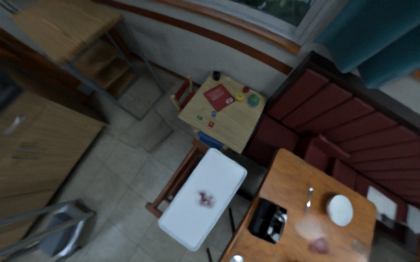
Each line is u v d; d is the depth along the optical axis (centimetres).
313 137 78.5
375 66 35.5
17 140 65.4
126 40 143.6
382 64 33.5
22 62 78.4
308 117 78.2
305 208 53.7
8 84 54.1
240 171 61.3
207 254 96.0
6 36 68.6
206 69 117.2
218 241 108.3
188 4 66.4
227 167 61.8
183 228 52.4
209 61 104.9
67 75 117.6
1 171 63.1
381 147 61.1
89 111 130.6
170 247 105.1
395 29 24.4
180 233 51.6
